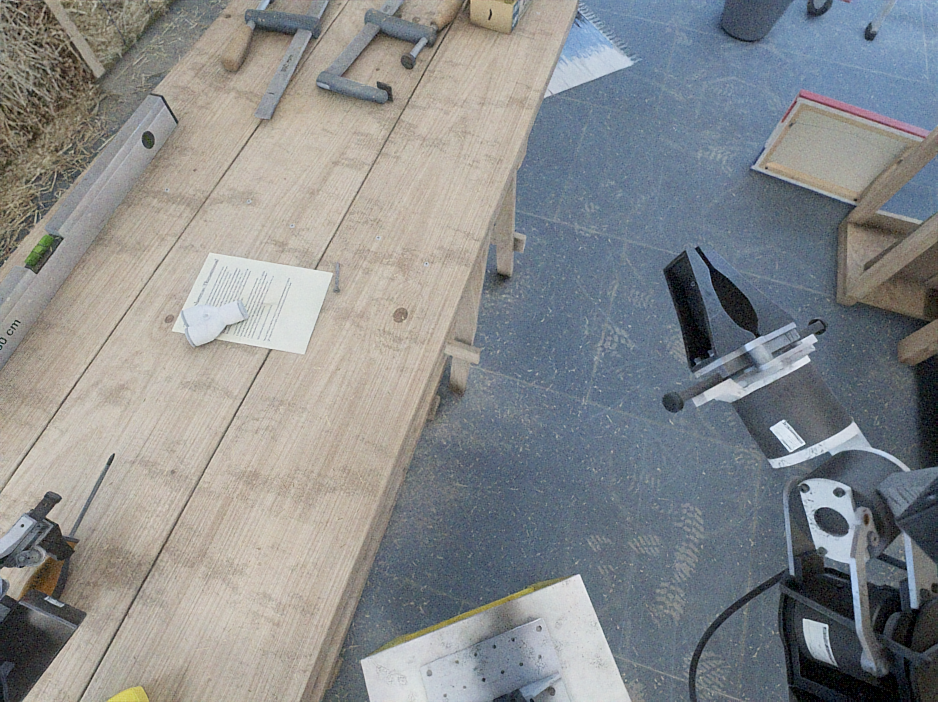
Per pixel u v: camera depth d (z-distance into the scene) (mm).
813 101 1567
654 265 1661
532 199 1766
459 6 932
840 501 307
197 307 645
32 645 376
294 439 604
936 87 2060
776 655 1201
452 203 758
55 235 671
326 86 833
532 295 1603
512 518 1320
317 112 832
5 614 386
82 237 699
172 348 650
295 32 902
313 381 635
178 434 603
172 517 564
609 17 2201
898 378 1510
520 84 870
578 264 1656
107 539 553
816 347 1547
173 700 493
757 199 1788
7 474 580
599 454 1396
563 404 1454
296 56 860
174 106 831
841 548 315
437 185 772
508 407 1447
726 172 1838
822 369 1517
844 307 1609
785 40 2163
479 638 788
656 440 1415
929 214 1777
